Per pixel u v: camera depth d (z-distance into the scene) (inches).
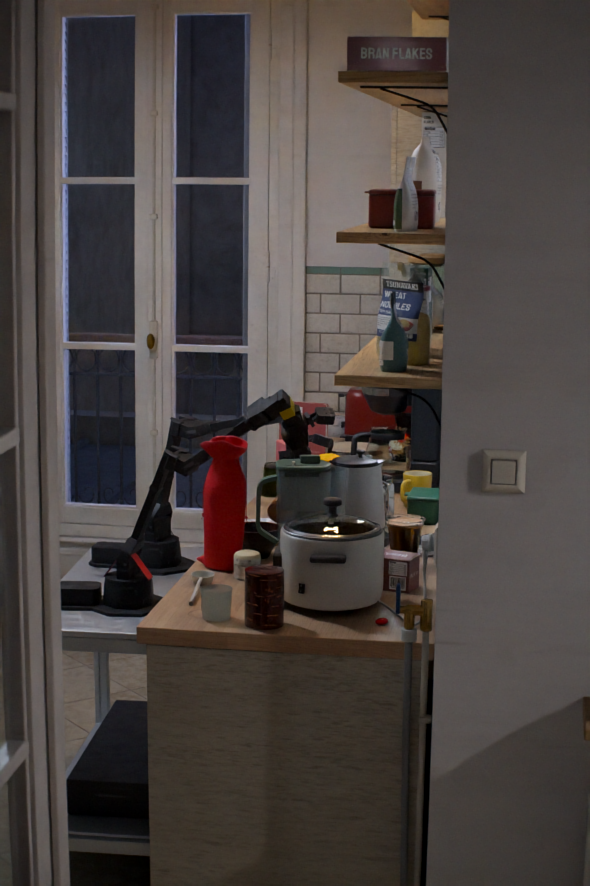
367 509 151.91
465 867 121.14
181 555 181.36
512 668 117.72
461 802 120.24
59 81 236.85
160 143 235.40
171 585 168.32
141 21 233.19
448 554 116.97
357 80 116.56
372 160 230.27
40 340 75.86
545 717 117.99
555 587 116.12
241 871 128.68
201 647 125.59
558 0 108.65
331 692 124.65
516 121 110.65
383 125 229.11
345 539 128.30
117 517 247.54
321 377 237.11
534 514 115.41
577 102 109.72
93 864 161.74
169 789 128.38
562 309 112.48
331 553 128.17
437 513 162.85
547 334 112.97
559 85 109.71
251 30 231.14
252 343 239.21
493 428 114.79
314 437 163.99
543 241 111.84
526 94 110.20
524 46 109.61
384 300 129.73
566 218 111.30
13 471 74.44
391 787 125.28
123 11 233.36
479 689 118.42
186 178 236.56
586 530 115.01
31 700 76.86
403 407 179.05
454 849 121.02
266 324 238.36
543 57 109.54
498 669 117.91
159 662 126.52
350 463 151.64
